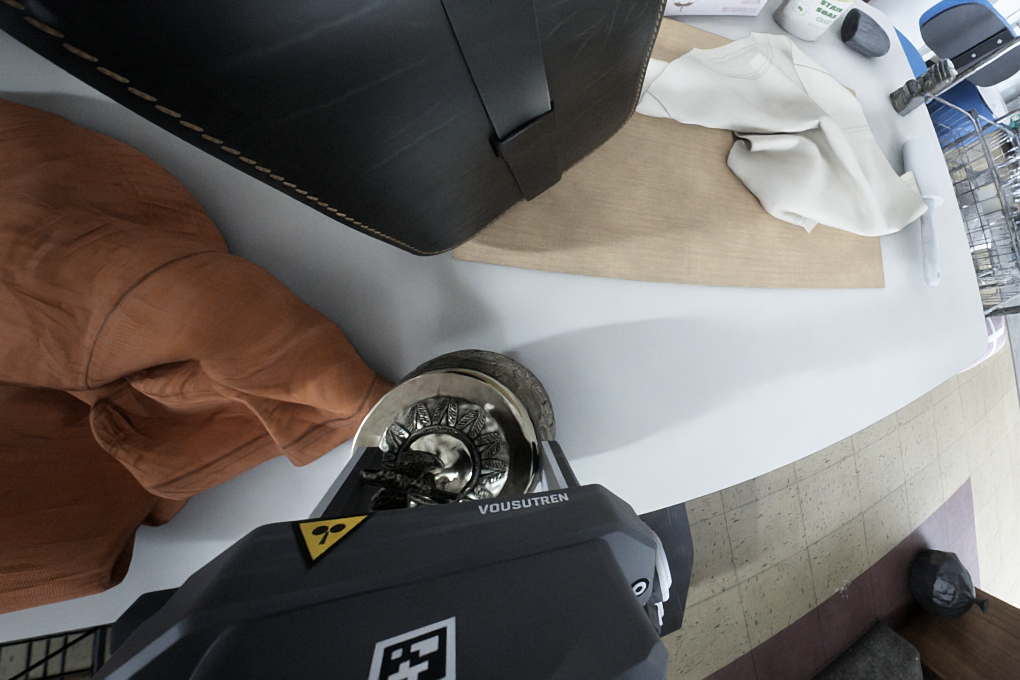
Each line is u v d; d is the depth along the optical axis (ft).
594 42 0.452
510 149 0.445
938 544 3.993
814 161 1.155
